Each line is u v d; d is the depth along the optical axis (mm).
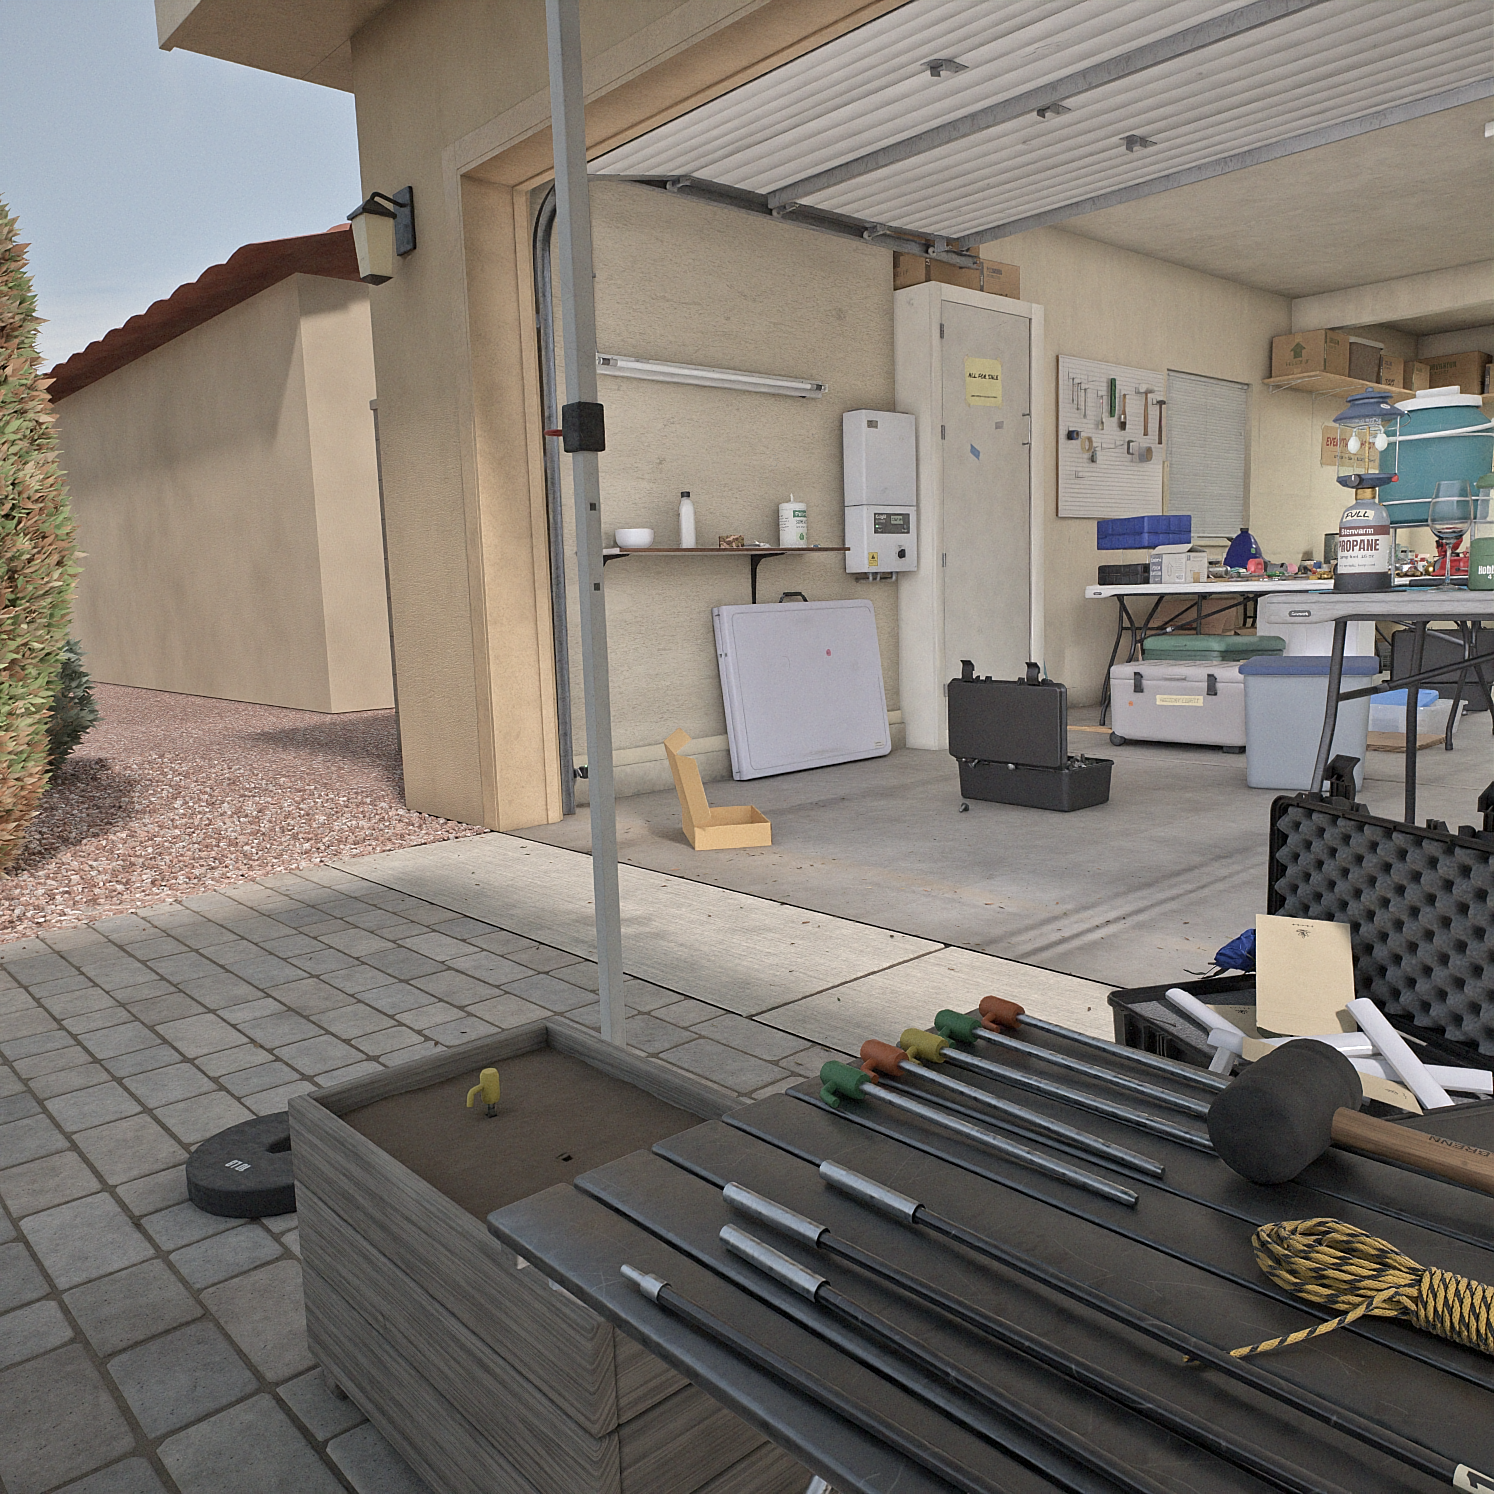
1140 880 3144
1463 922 1578
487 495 3929
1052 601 7070
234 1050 2164
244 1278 1435
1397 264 7904
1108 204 4810
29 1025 2331
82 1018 2362
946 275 5592
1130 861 3354
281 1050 2157
